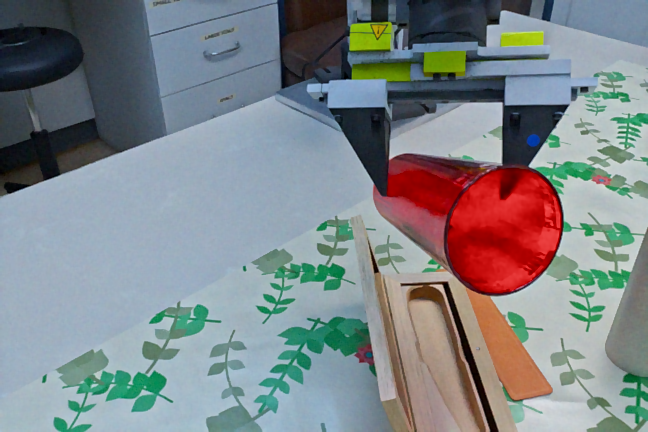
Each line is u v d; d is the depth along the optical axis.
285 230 0.725
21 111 2.266
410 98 0.451
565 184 0.802
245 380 0.543
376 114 0.443
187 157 0.866
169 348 0.574
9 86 1.589
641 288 0.505
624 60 1.153
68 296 0.634
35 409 0.519
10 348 0.576
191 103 2.065
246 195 0.786
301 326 0.596
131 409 0.519
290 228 0.728
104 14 2.031
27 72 1.591
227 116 0.970
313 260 0.678
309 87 0.464
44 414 0.515
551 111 0.416
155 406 0.521
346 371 0.551
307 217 0.746
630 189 0.791
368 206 0.763
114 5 1.949
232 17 2.032
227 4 1.997
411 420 0.467
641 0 1.889
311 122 0.952
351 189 0.796
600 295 0.630
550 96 0.414
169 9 1.864
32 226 0.734
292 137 0.912
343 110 0.448
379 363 0.428
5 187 2.085
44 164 1.891
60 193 0.792
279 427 0.504
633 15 1.924
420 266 0.669
